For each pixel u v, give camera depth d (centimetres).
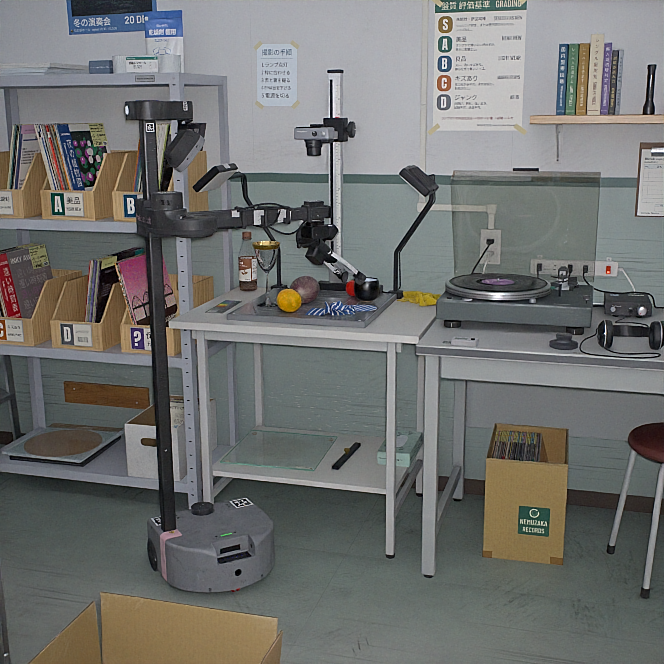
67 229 317.7
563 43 297.6
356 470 307.6
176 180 301.9
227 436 365.6
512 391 322.9
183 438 331.5
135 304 324.8
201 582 268.4
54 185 319.0
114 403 374.5
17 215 324.2
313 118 326.2
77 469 342.1
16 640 250.2
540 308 269.1
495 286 281.3
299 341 285.6
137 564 291.4
